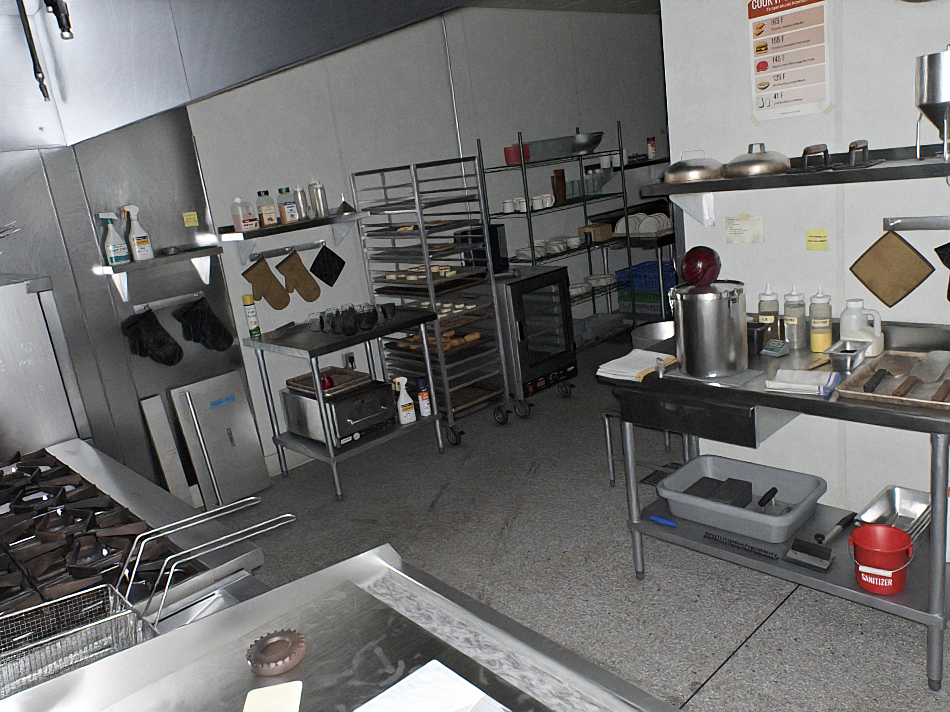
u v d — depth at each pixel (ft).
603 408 16.741
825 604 9.076
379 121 16.404
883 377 7.559
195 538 6.323
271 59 7.196
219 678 4.033
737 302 8.144
